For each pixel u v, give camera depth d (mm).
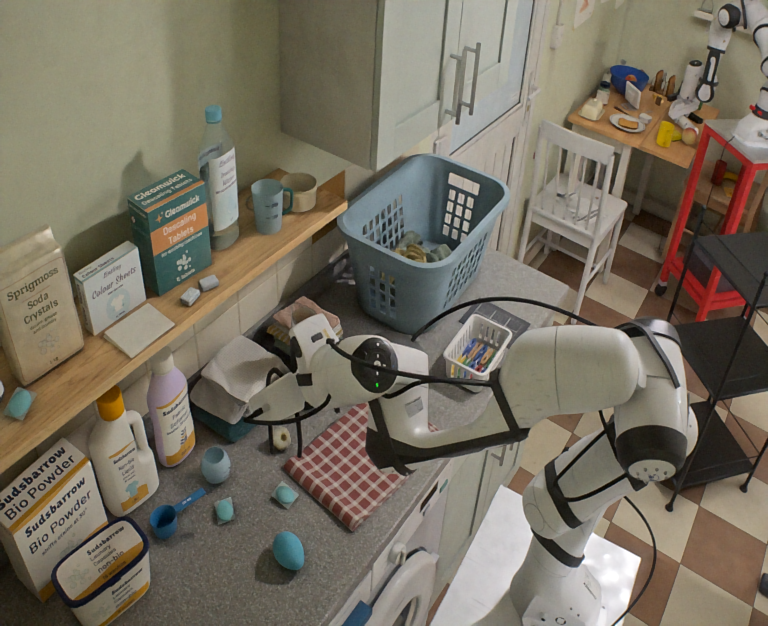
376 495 1508
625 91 3733
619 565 1513
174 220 1247
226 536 1413
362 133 1488
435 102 1642
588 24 3404
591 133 3543
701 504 2690
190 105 1366
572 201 3445
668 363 932
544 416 949
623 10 3893
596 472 1117
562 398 914
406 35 1436
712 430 2827
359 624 1442
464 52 1589
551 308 1040
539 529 1183
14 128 1048
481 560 1509
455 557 2231
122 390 1474
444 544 2012
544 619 1365
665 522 2619
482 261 2208
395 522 1469
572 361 901
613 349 891
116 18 1141
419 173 2173
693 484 2611
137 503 1437
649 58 3993
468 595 1444
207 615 1279
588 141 3012
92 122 1177
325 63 1467
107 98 1186
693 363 2467
